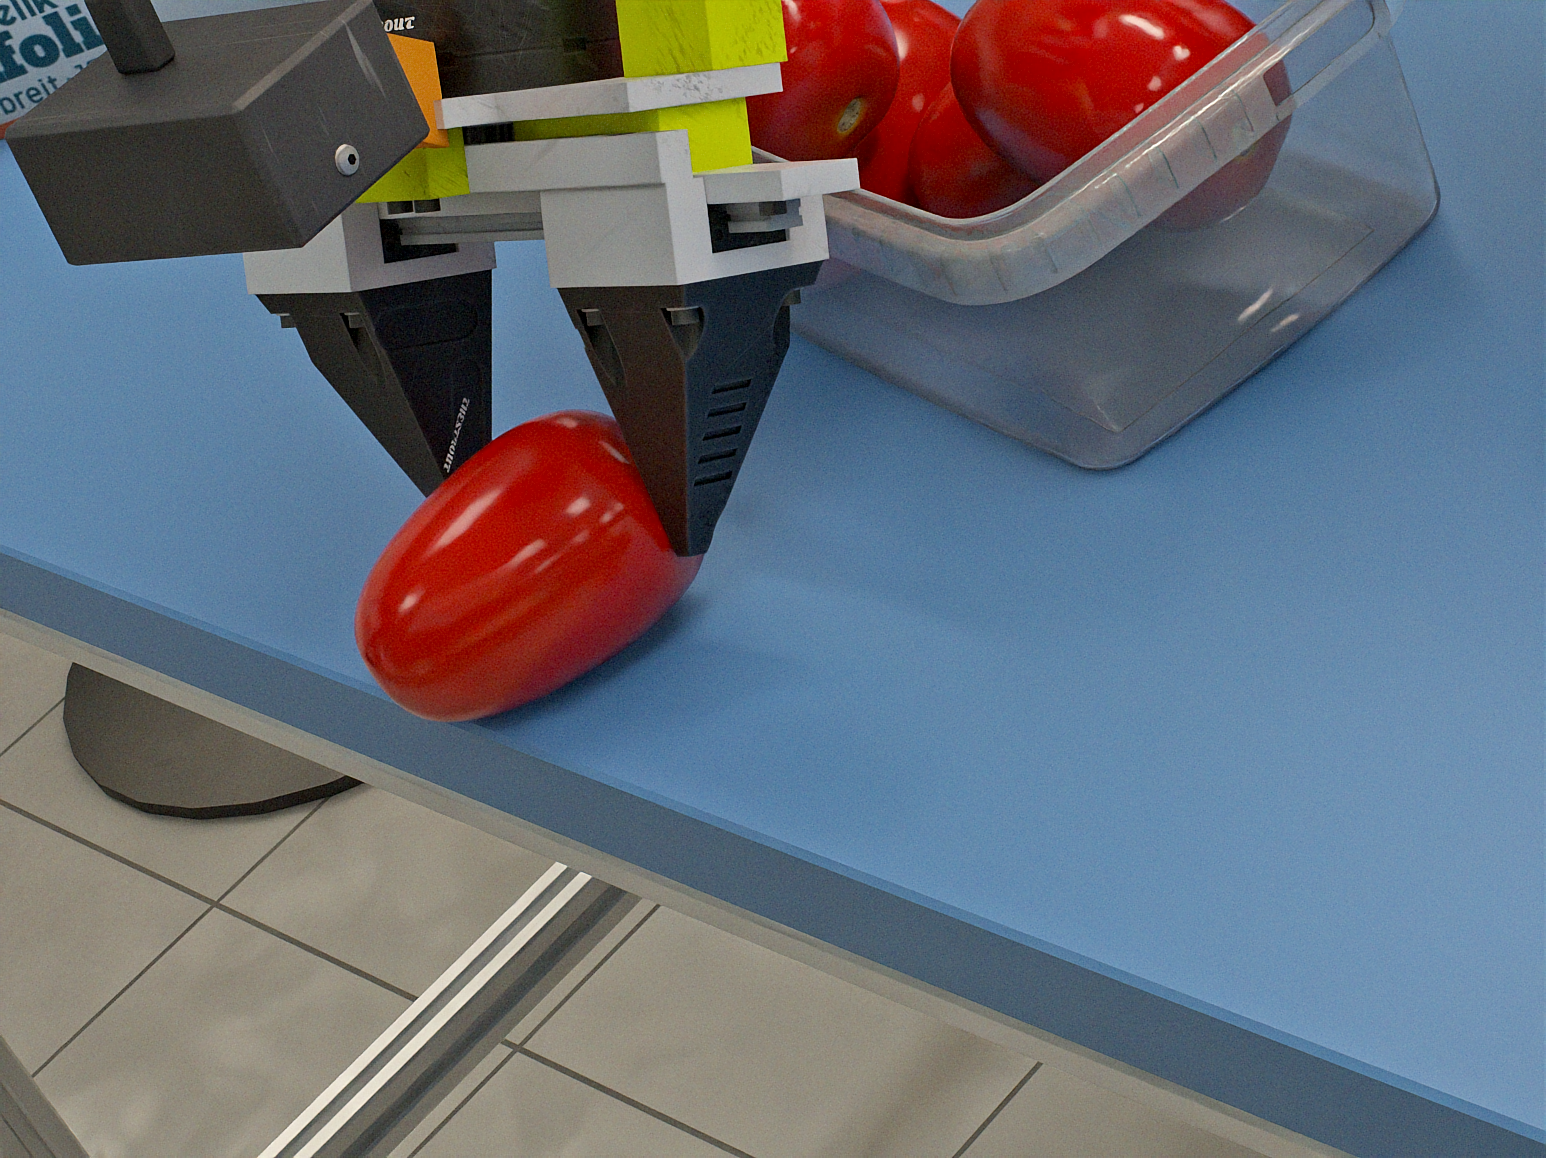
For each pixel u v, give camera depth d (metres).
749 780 0.799
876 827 0.769
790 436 0.899
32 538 1.009
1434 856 0.697
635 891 0.882
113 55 0.771
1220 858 0.720
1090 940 0.717
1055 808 0.752
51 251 1.147
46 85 1.218
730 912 0.850
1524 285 0.828
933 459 0.867
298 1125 1.744
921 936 0.757
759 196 0.766
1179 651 0.775
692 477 0.809
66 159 0.765
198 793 2.384
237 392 1.028
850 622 0.829
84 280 1.122
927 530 0.845
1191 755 0.748
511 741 0.846
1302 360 0.840
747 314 0.792
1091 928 0.719
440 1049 1.759
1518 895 0.681
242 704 0.956
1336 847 0.710
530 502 0.822
